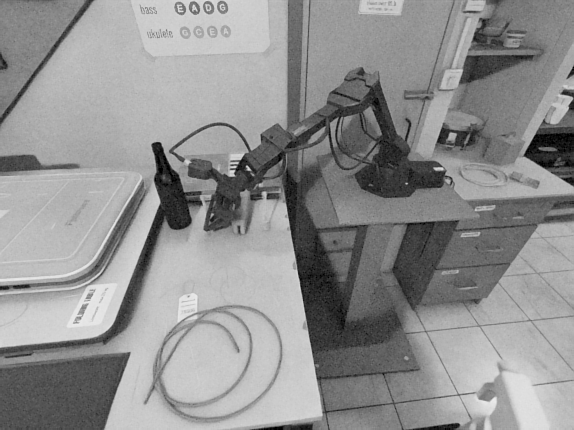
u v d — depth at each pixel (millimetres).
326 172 1061
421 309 1641
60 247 556
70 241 569
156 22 925
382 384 1328
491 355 1439
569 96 1883
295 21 958
